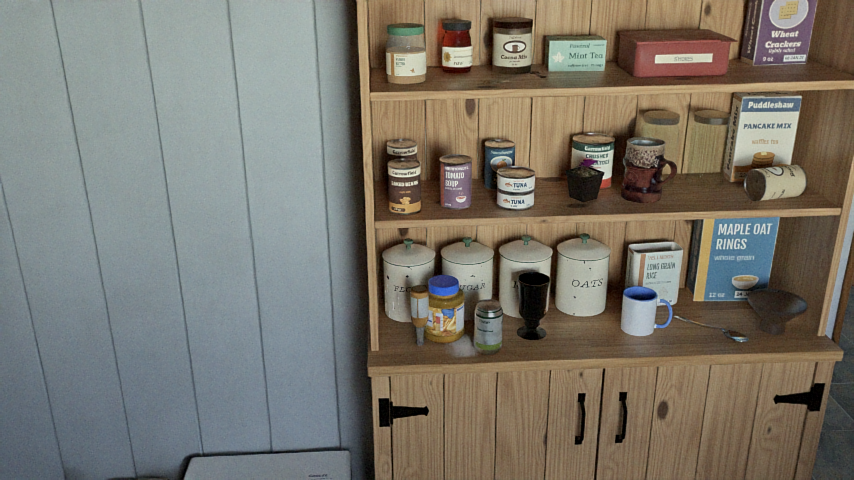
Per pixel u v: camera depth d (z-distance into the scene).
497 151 1.954
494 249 2.165
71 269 2.136
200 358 2.257
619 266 2.203
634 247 2.125
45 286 2.150
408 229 2.130
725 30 1.976
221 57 1.949
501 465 2.007
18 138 1.998
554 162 2.081
